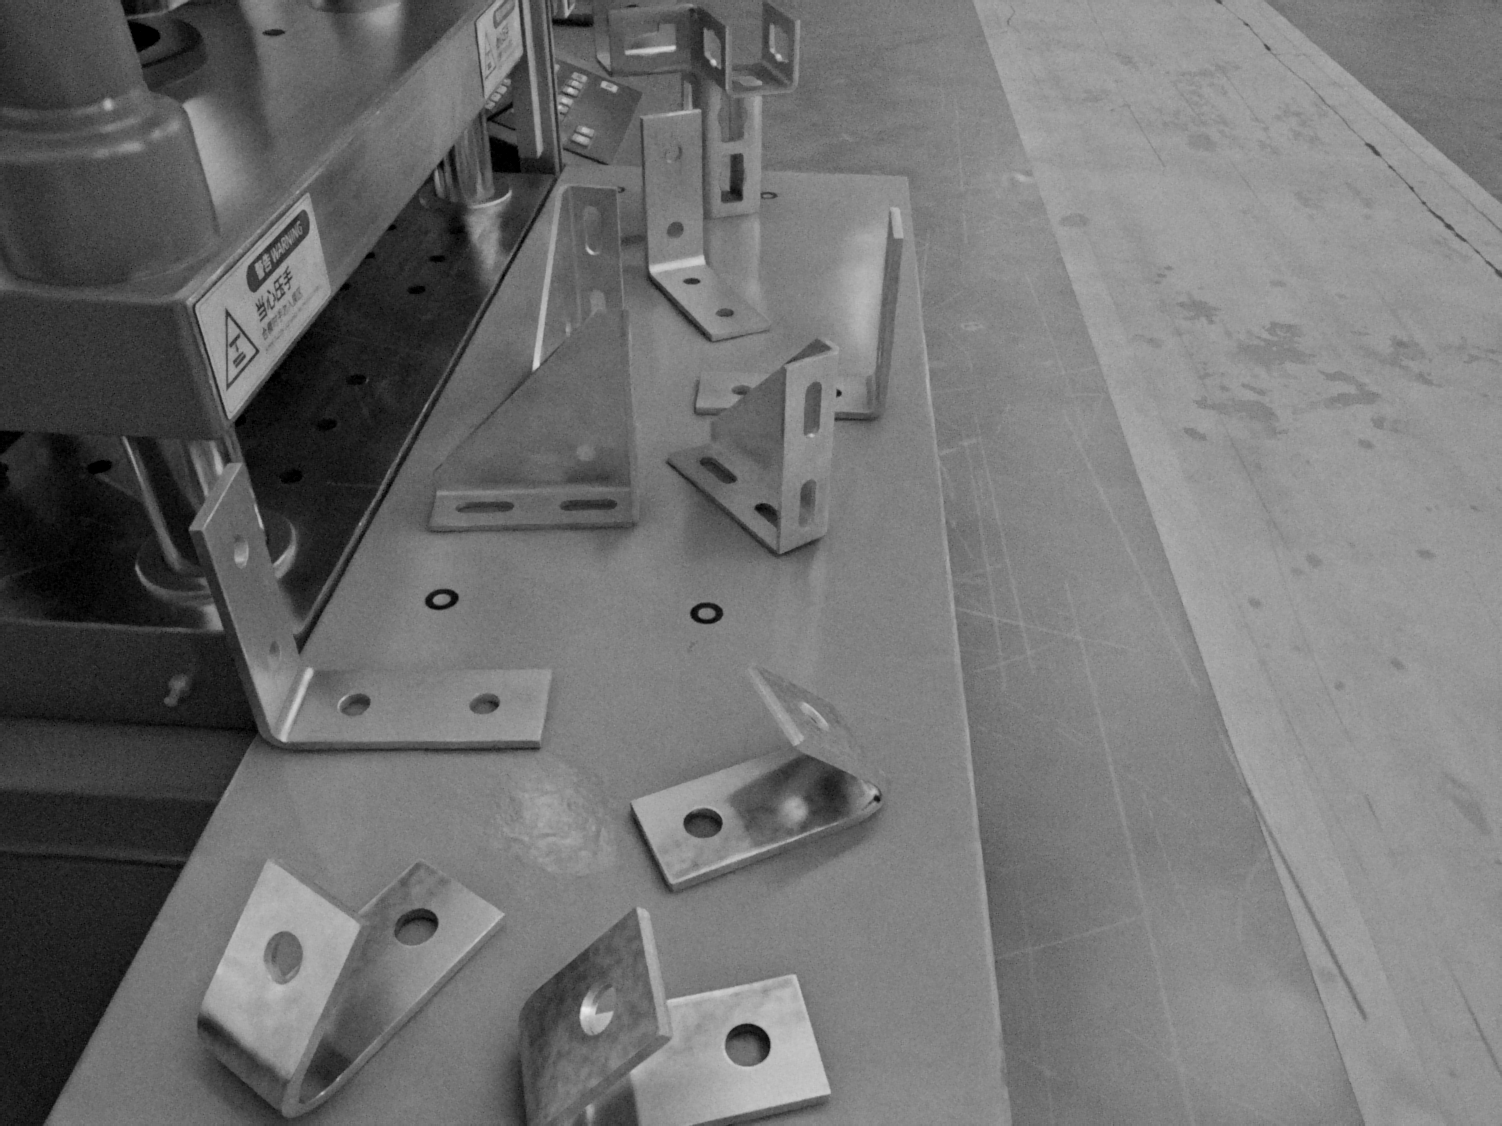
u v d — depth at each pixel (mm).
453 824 425
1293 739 1568
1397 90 3909
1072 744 1555
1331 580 1839
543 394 552
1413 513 1985
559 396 553
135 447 488
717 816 426
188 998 369
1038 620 1752
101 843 533
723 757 452
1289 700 1627
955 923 395
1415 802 1485
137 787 514
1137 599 1795
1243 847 1425
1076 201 3083
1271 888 1379
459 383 676
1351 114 3699
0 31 384
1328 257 2821
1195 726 1584
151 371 437
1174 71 4048
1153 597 1799
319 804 431
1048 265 2761
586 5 4654
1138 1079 1192
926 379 688
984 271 2729
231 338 456
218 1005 340
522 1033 344
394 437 629
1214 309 2590
